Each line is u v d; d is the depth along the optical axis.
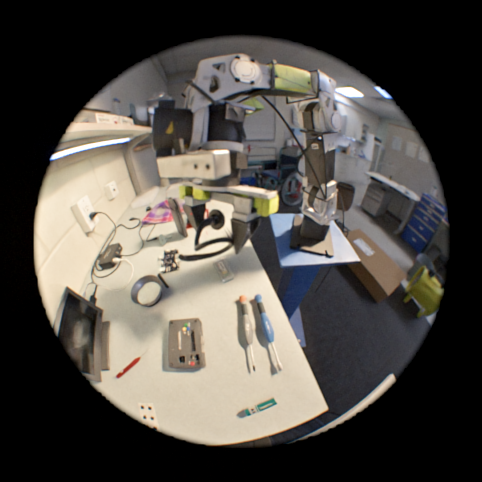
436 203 0.867
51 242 0.194
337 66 0.960
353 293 1.109
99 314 0.217
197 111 0.114
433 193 1.009
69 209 0.275
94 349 0.150
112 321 0.233
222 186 0.181
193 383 0.165
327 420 0.375
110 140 0.329
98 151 0.404
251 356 0.198
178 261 0.370
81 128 0.139
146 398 0.126
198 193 0.198
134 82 0.543
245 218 0.174
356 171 3.240
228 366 0.192
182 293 0.307
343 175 3.241
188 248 0.420
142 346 0.205
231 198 0.185
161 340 0.221
